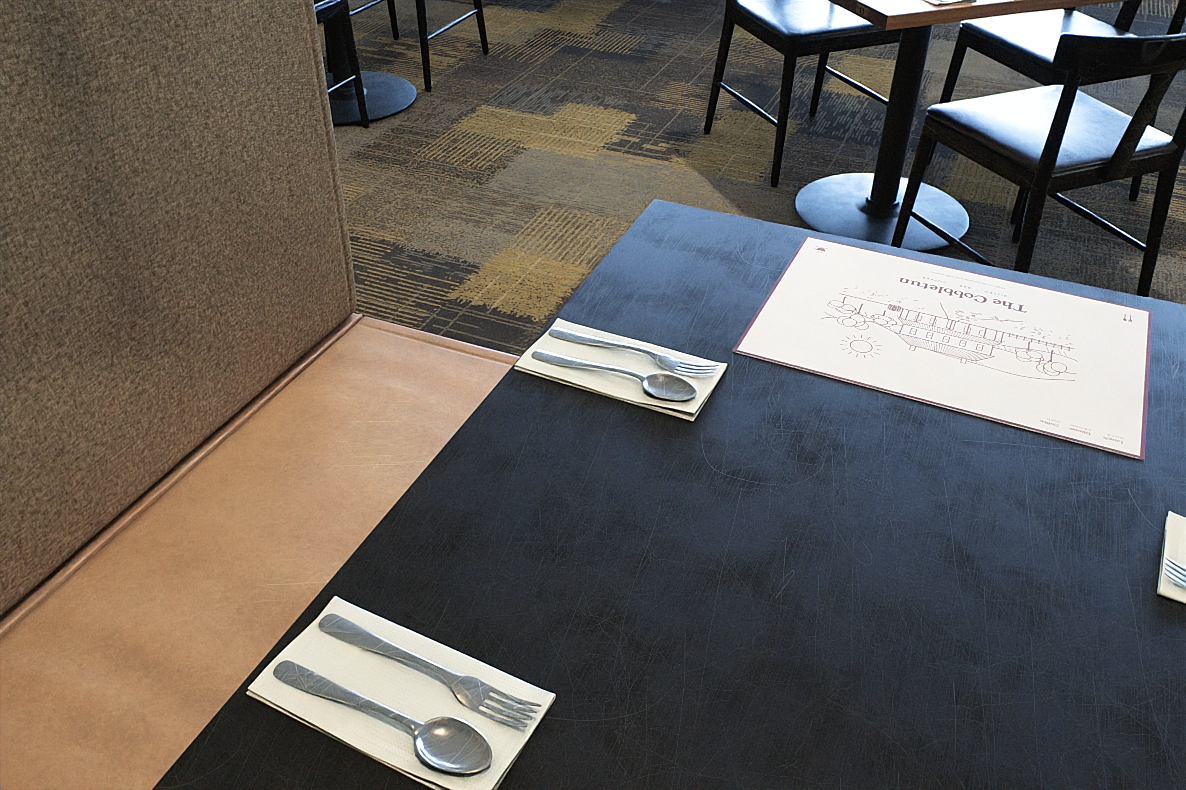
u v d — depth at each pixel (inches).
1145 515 36.13
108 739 42.12
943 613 32.43
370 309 100.29
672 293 47.82
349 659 30.53
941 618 32.26
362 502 53.50
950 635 31.72
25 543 46.18
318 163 58.88
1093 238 113.66
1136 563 34.26
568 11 178.45
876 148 132.74
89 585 48.63
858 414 40.60
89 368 46.84
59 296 44.19
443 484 37.04
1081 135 90.70
